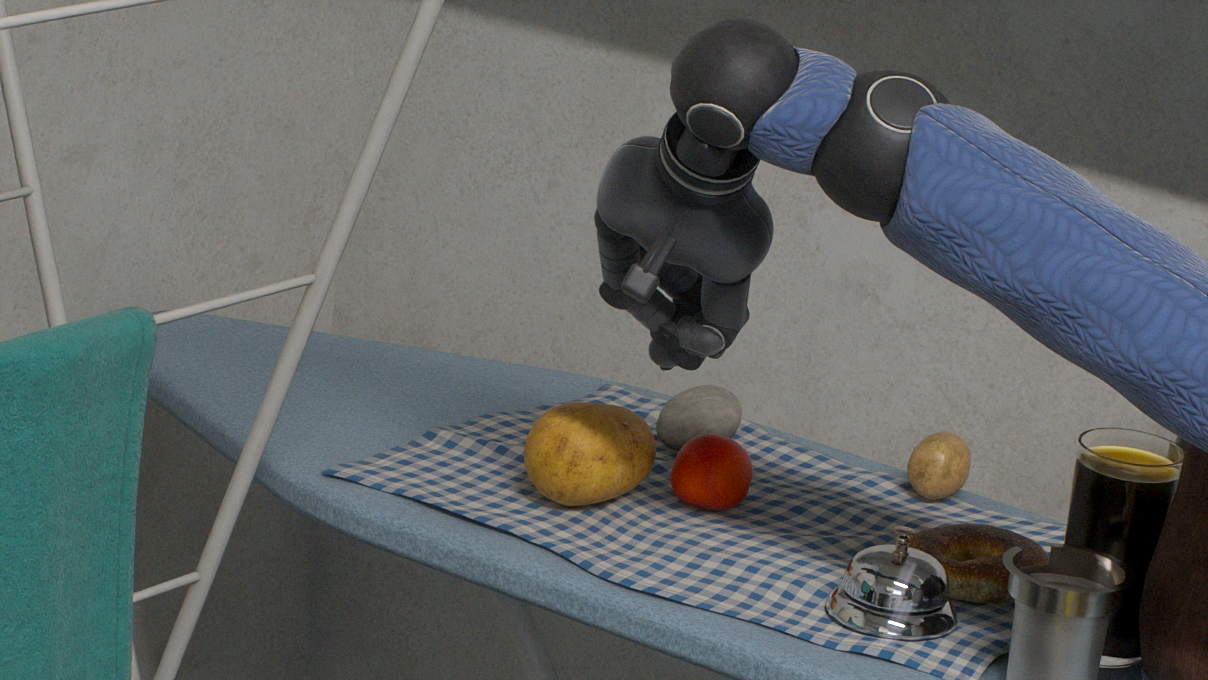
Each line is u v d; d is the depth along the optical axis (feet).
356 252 9.539
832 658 7.138
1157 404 6.290
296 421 8.190
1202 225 7.956
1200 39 7.825
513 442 8.182
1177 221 7.993
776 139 6.474
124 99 8.678
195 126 8.931
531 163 9.091
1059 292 6.285
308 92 9.255
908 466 8.024
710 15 8.625
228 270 9.227
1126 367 6.269
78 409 6.755
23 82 8.364
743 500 7.947
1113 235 6.281
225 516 7.635
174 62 8.785
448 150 9.248
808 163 6.504
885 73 6.474
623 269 7.065
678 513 7.841
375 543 7.710
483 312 9.324
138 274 8.939
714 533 7.712
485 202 9.219
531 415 8.376
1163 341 6.218
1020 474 8.442
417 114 9.279
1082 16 7.995
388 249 9.466
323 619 9.982
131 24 8.608
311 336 8.806
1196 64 7.849
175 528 9.392
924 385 8.541
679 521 7.792
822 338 8.687
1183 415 6.258
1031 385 8.355
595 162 8.965
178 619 7.812
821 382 8.725
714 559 7.554
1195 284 6.231
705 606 7.321
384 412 8.308
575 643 9.438
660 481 8.027
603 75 8.874
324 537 9.895
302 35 9.158
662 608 7.306
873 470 8.251
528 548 7.556
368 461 7.964
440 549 7.594
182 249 9.048
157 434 9.206
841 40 8.414
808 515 7.890
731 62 6.438
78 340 6.685
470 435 8.184
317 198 9.432
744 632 7.224
